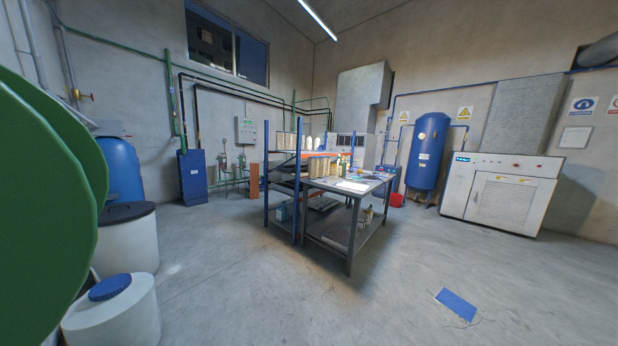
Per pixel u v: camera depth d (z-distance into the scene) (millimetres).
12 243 102
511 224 2330
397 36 3634
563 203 2477
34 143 102
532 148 2468
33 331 113
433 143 2955
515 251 1983
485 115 2900
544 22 2406
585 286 1501
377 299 1259
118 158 1425
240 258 1612
